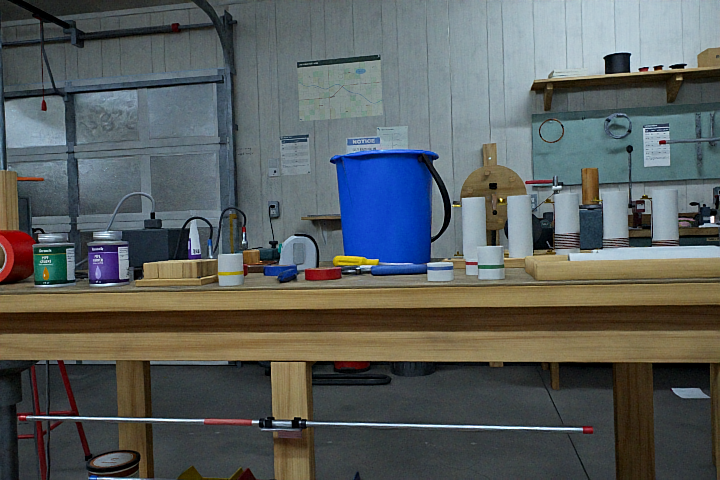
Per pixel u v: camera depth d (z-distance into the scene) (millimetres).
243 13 4399
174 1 4420
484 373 3923
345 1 4269
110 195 4545
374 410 3196
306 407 989
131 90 4501
